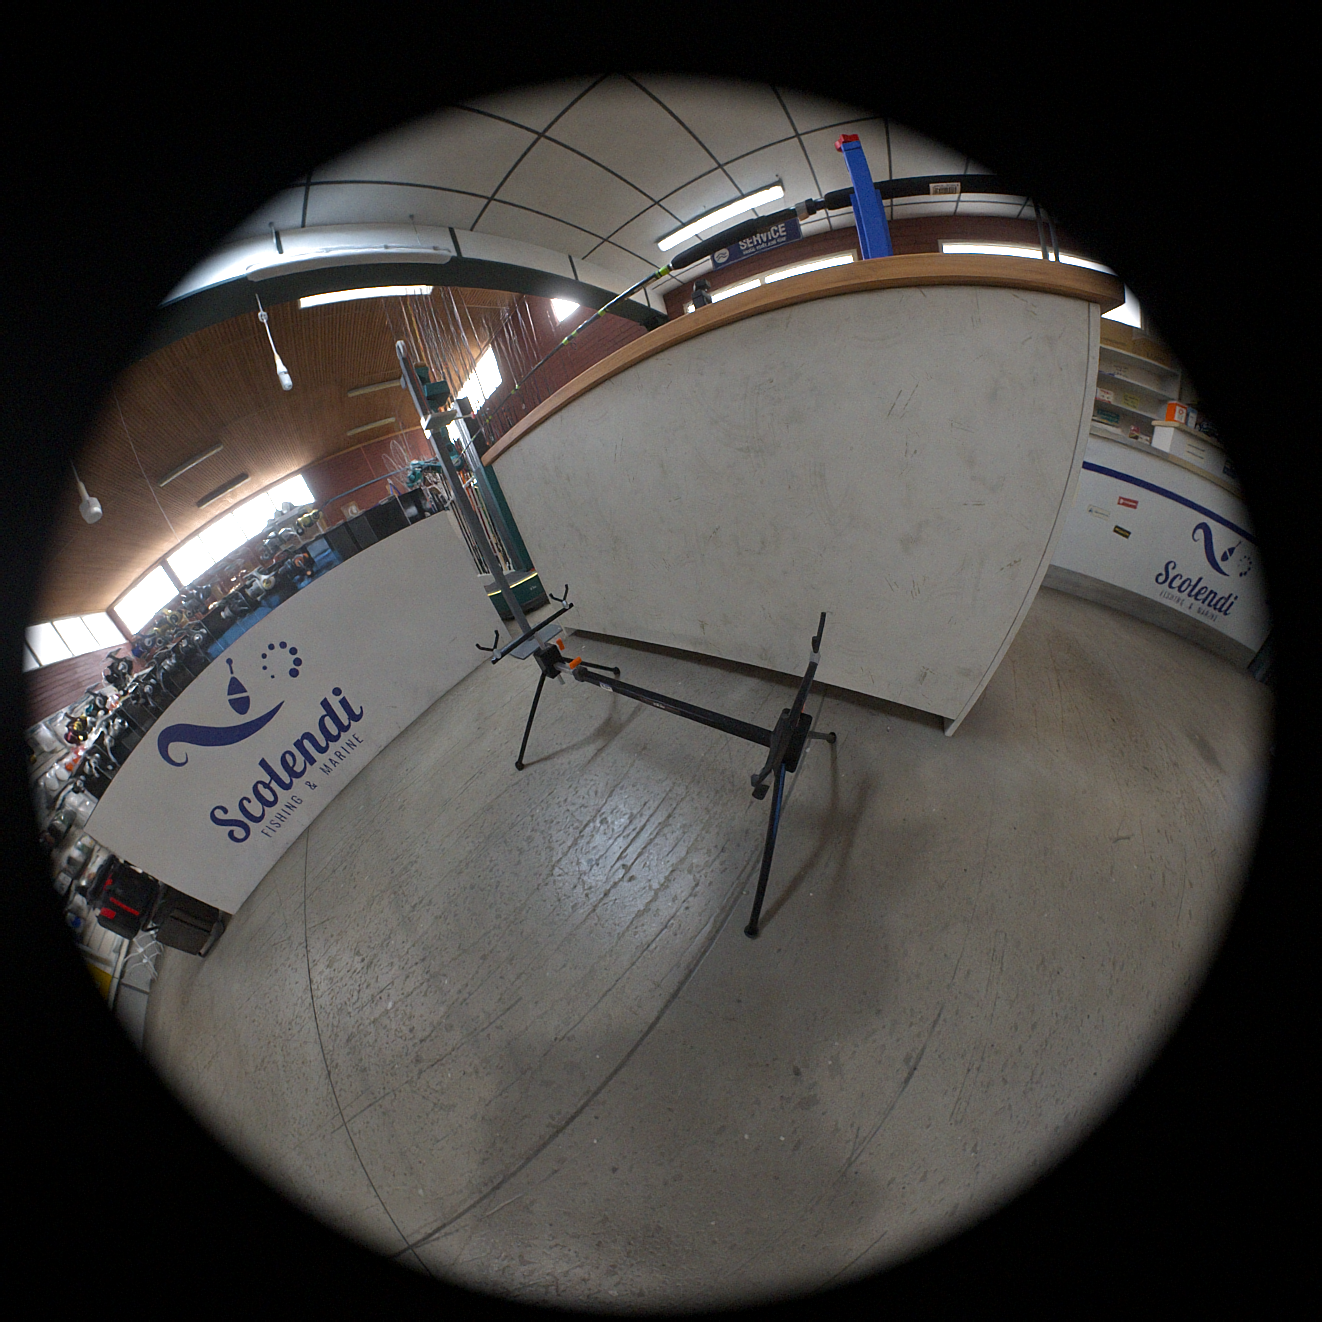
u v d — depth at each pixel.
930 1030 0.165
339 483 4.071
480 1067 0.236
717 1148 0.128
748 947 0.361
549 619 0.663
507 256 0.699
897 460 0.285
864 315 0.159
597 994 0.343
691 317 0.262
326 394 1.929
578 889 0.501
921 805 0.430
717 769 0.646
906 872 0.358
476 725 1.006
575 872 0.530
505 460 0.762
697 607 0.778
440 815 0.710
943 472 0.250
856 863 0.406
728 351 0.296
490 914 0.476
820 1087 0.166
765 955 0.344
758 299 0.201
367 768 0.986
